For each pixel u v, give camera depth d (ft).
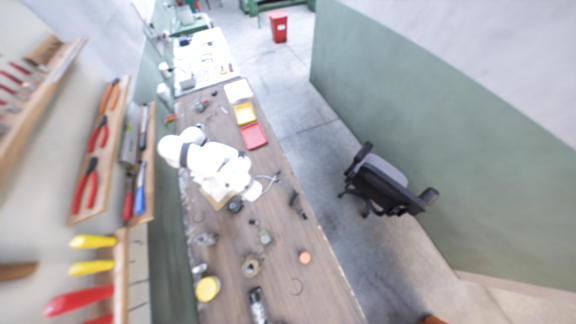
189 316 1.987
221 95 4.489
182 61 5.591
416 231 5.223
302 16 14.699
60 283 0.932
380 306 4.257
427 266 4.689
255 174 3.255
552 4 1.667
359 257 4.925
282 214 2.863
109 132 1.538
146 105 2.413
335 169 6.483
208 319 2.115
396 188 2.841
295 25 13.571
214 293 2.126
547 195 2.291
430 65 3.300
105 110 1.717
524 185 2.527
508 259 3.087
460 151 3.376
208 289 2.150
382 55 4.319
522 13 1.905
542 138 2.159
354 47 5.145
